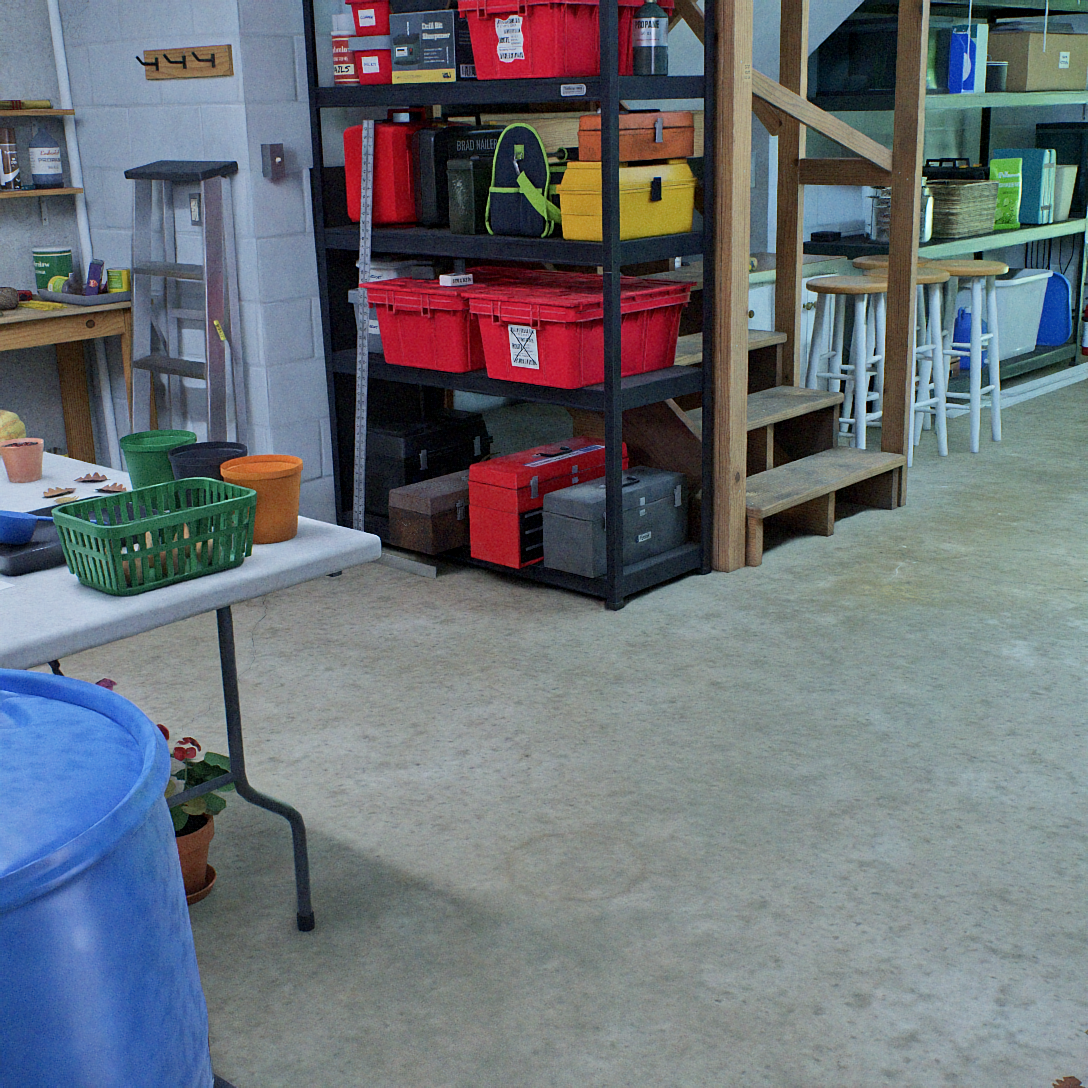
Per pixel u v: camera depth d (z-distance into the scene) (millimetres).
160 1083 1156
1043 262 8759
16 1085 1032
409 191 4639
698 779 3206
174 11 4686
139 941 1128
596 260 4043
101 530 2075
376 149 4595
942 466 5844
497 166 4291
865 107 6411
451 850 2926
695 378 4389
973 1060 2253
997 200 7112
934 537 4912
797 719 3502
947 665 3810
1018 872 2792
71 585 2185
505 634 4111
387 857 2905
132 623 2078
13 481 2802
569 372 4130
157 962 1154
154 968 1149
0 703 1341
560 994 2445
